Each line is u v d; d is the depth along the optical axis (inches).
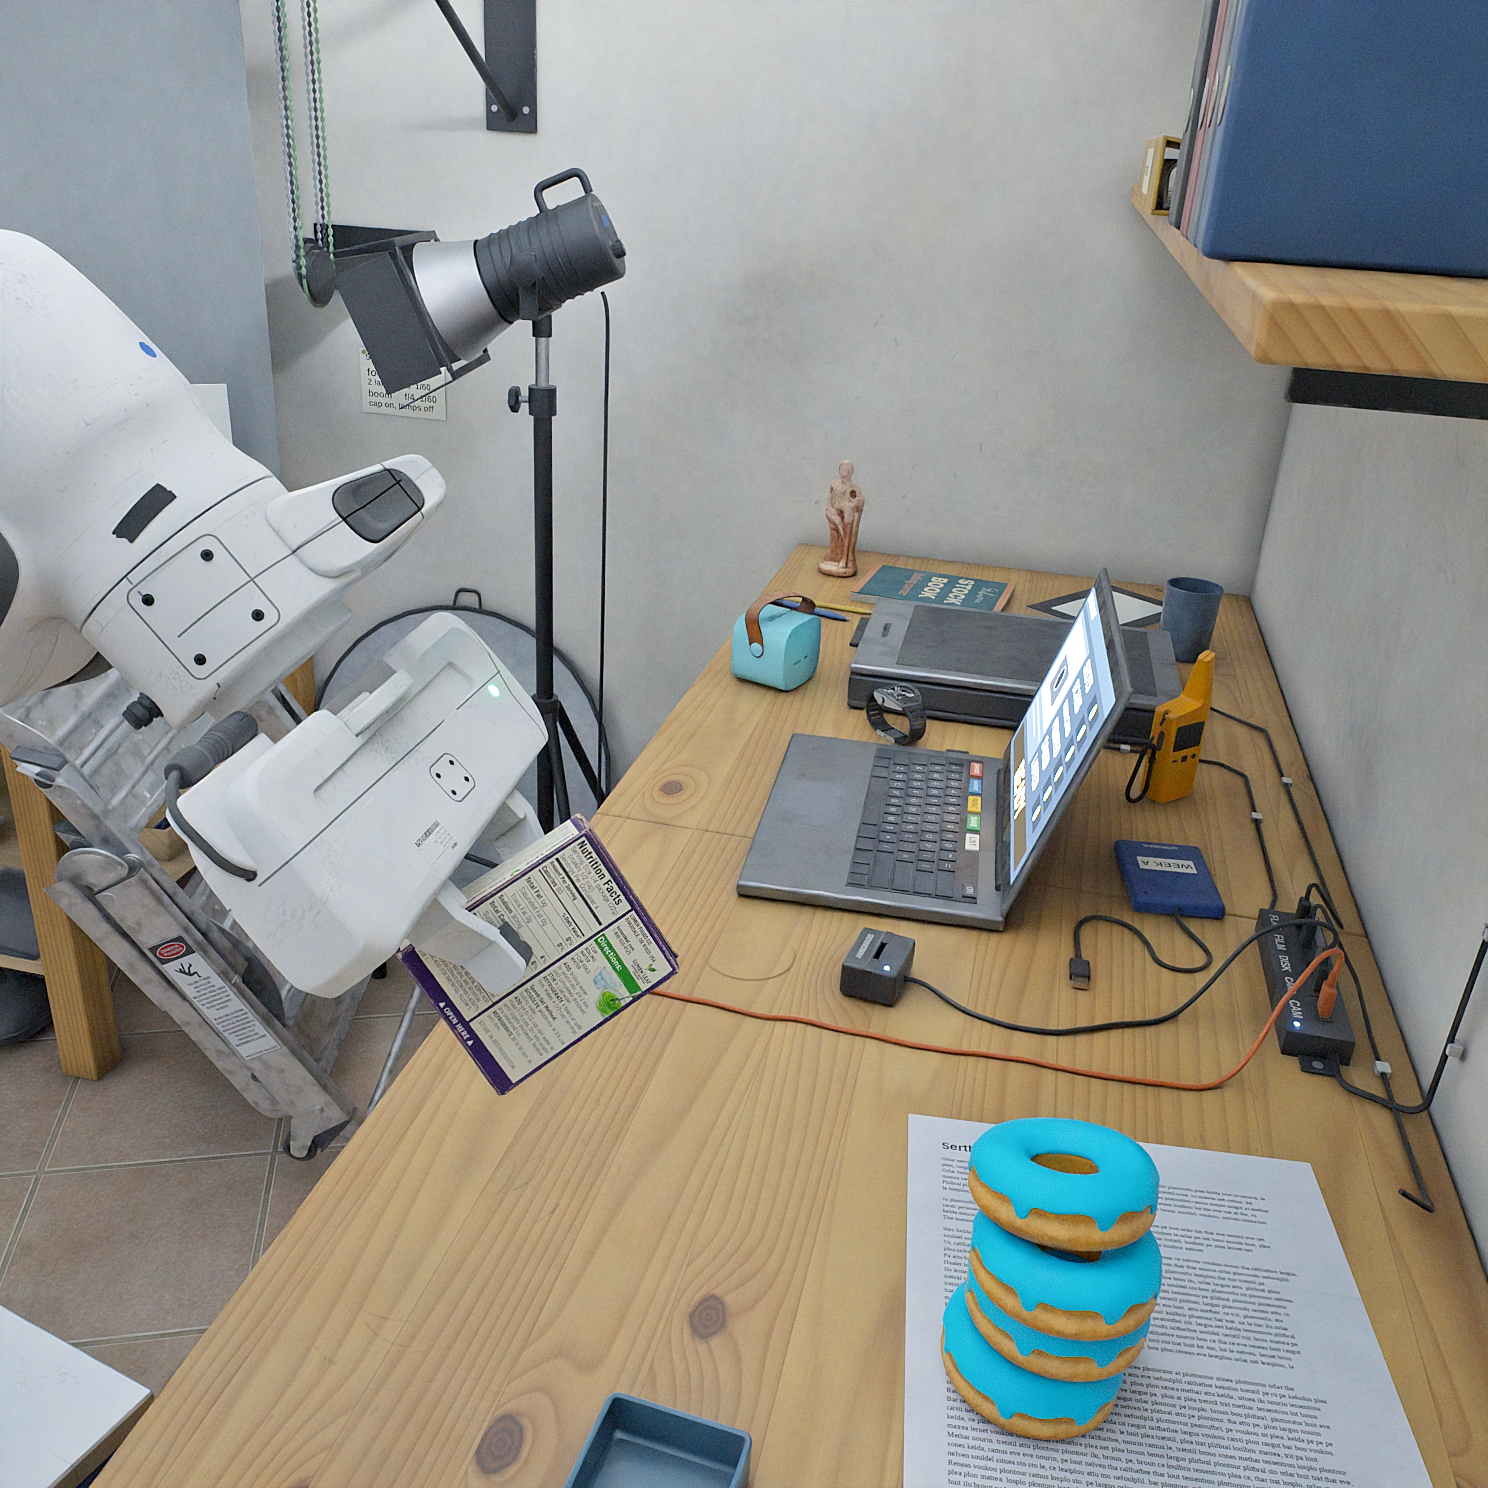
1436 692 42.36
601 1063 37.08
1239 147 20.59
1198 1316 30.05
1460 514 42.59
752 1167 33.66
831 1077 37.05
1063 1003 40.85
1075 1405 26.35
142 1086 78.91
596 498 87.65
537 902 20.22
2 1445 26.86
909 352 79.44
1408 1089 37.91
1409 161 20.11
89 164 80.72
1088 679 45.68
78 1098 77.68
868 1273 30.71
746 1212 32.25
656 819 50.32
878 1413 27.35
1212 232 21.15
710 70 75.94
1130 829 51.62
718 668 64.80
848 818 49.84
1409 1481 26.54
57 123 80.18
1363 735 50.27
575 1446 26.31
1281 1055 39.04
